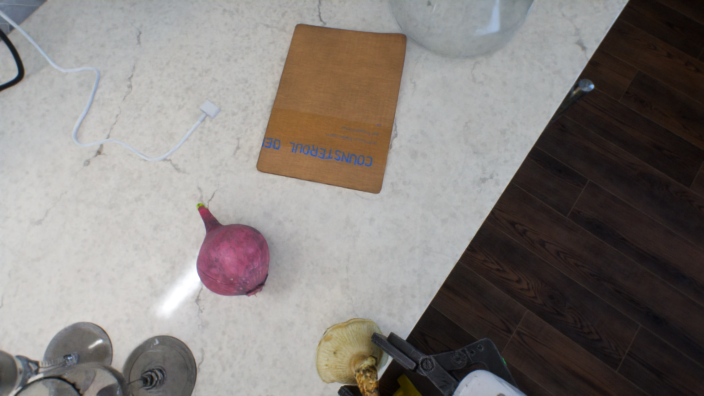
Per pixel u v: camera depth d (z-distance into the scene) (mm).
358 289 396
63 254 412
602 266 1288
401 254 405
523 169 1388
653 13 1564
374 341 283
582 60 466
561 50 471
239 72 470
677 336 1223
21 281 405
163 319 391
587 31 478
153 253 410
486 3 492
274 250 409
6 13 476
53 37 491
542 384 1192
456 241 408
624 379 1191
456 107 452
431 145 439
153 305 396
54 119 458
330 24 487
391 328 385
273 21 490
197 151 442
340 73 461
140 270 406
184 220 420
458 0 494
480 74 463
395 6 493
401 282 397
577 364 1206
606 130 1424
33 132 453
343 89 454
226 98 461
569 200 1353
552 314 1249
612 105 1452
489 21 484
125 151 444
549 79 460
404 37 454
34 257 412
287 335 385
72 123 456
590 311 1249
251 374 376
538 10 488
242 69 471
